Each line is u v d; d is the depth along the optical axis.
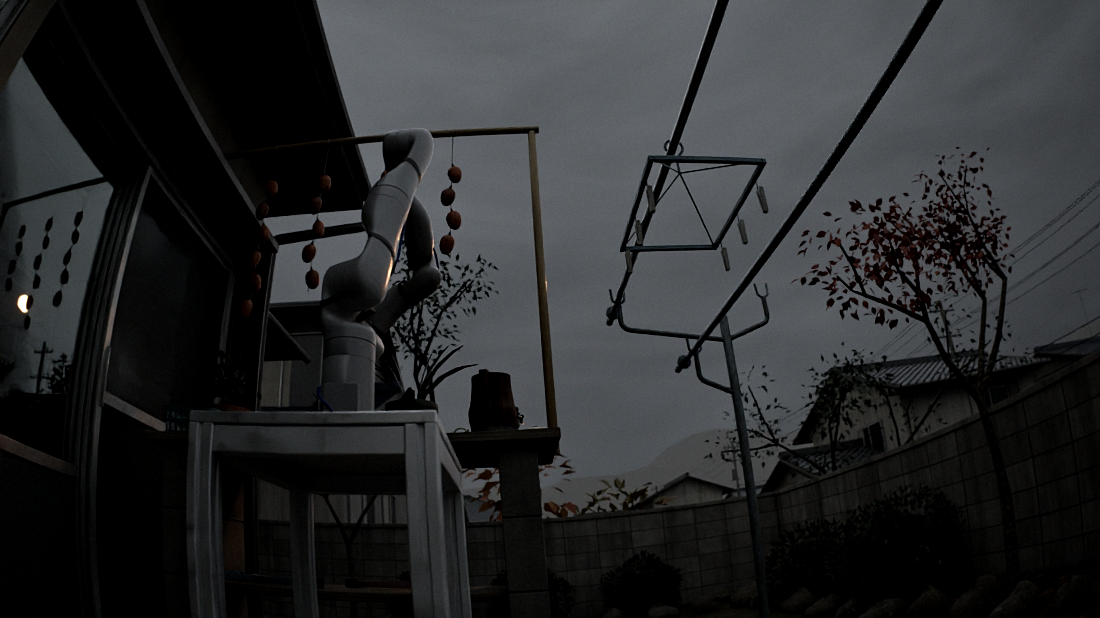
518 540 1.380
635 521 6.757
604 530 6.689
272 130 2.640
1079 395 2.420
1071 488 2.397
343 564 6.235
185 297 2.047
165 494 1.311
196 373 2.110
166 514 1.289
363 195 3.195
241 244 2.494
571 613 5.768
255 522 2.273
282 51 2.187
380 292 0.992
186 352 2.034
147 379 1.705
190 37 1.839
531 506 1.417
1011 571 2.368
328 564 6.211
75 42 1.135
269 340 5.128
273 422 0.676
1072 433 2.455
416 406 1.728
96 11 1.133
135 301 1.652
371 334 0.962
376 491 1.057
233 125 2.385
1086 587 1.514
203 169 1.957
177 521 1.287
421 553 0.638
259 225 2.376
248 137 2.579
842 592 4.751
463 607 0.986
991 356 2.816
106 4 1.129
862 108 1.032
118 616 1.214
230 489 1.603
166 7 1.595
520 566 1.354
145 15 1.244
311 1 1.954
